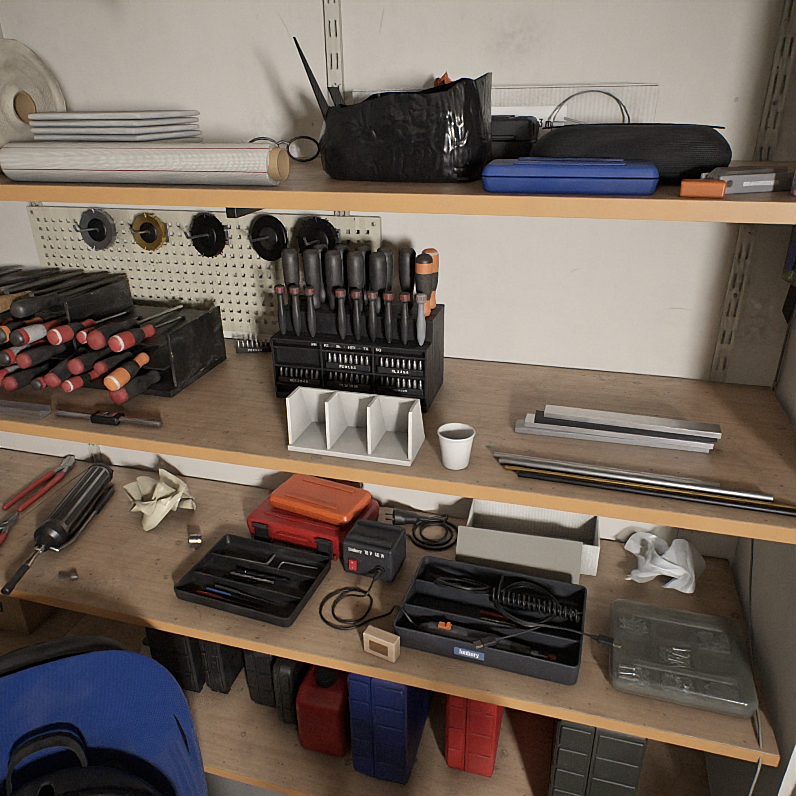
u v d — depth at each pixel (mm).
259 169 815
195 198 833
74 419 1096
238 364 1309
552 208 719
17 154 899
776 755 938
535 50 1071
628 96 970
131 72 1277
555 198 714
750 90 1013
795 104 1004
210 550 1343
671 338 1198
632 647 1124
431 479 908
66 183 906
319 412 1032
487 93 836
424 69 1129
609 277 1185
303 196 792
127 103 1305
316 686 1326
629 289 1184
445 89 892
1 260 1554
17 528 1467
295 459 963
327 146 872
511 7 1056
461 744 1271
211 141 1289
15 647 1647
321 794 1287
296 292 1085
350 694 1211
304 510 1397
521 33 1067
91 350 1235
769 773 1009
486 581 1259
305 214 1282
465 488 898
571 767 1123
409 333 1087
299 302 1143
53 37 1292
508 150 942
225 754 1369
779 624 1035
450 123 804
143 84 1280
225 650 1464
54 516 1403
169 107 1284
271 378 1241
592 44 1046
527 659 1052
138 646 1644
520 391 1169
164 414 1107
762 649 1103
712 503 837
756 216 667
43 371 1228
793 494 859
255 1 1160
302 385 1137
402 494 1508
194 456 1011
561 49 1061
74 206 1437
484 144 824
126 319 1260
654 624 1172
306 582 1279
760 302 1132
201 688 1516
